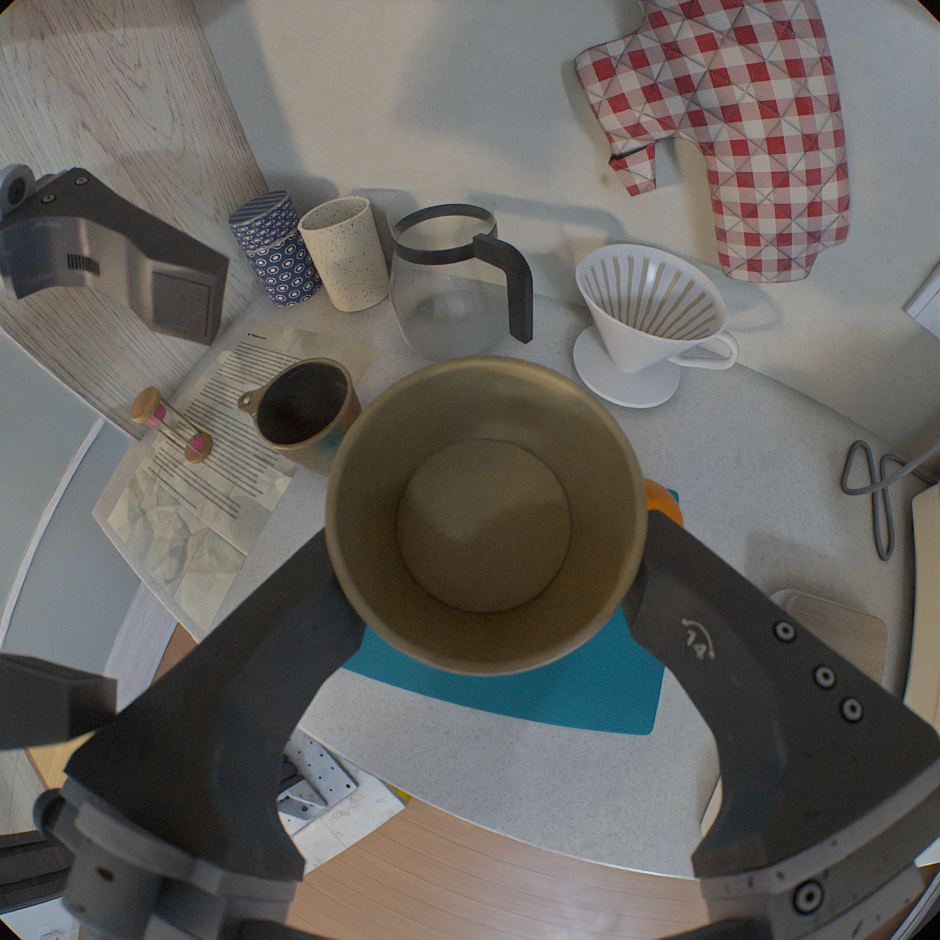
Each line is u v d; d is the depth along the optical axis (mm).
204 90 202
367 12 145
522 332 268
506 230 308
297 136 273
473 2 128
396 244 247
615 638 214
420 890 659
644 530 76
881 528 212
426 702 209
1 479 435
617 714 192
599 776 176
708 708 57
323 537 88
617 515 87
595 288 260
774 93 89
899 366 186
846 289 179
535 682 208
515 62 165
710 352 311
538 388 92
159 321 76
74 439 616
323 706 210
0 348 368
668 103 131
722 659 54
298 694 68
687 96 121
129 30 93
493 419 114
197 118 218
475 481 123
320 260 312
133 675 893
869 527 215
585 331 315
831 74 63
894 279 142
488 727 198
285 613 67
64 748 794
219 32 156
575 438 99
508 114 206
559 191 251
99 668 760
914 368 175
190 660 55
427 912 616
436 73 188
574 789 174
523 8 125
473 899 636
